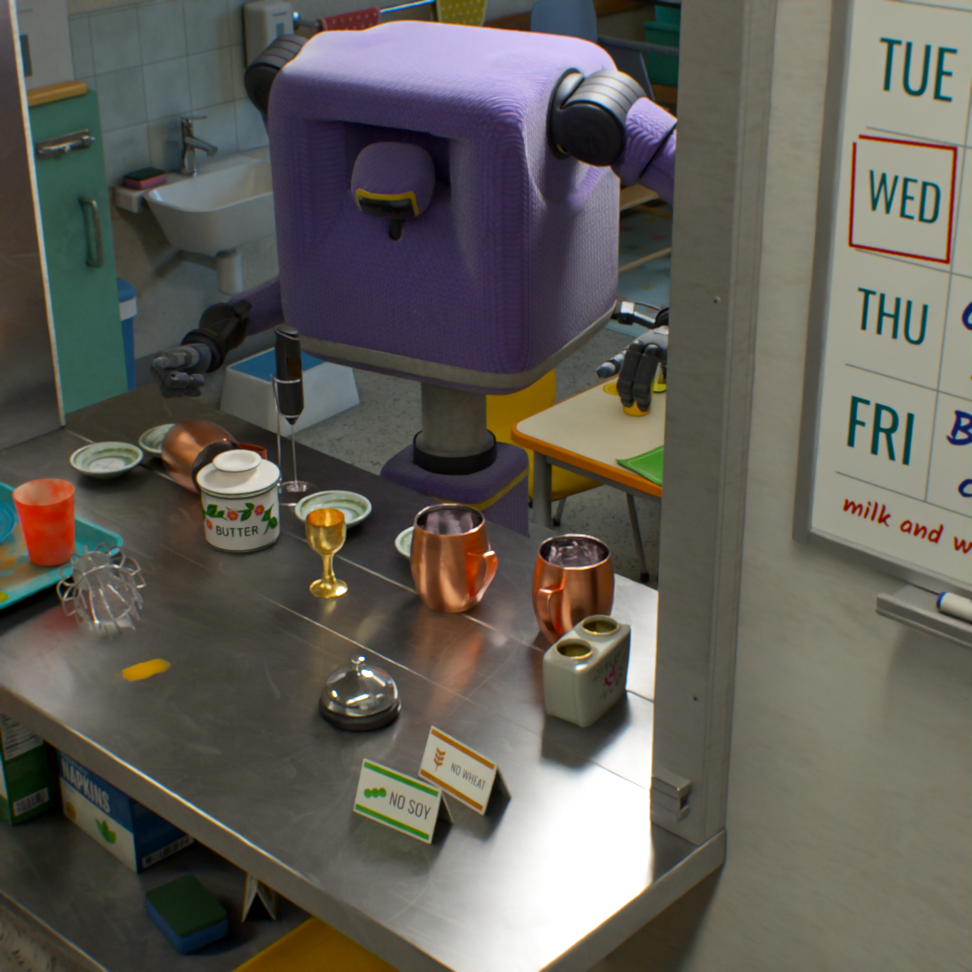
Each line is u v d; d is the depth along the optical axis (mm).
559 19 5596
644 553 4104
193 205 4780
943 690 1462
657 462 3377
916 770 1510
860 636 1504
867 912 1603
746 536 1554
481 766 1714
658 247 6077
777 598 1553
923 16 1263
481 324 2423
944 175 1293
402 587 2113
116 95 4629
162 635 2019
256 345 5253
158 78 4711
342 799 1736
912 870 1549
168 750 1814
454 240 2420
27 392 2479
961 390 1342
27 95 3620
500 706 1881
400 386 5008
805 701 1570
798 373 1457
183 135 4757
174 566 2166
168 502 2323
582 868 1637
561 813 1712
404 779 1686
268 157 5086
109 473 2358
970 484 1364
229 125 4936
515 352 2435
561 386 4997
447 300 2433
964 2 1238
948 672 1453
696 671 1590
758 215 1422
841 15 1302
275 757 1801
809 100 1365
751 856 1682
